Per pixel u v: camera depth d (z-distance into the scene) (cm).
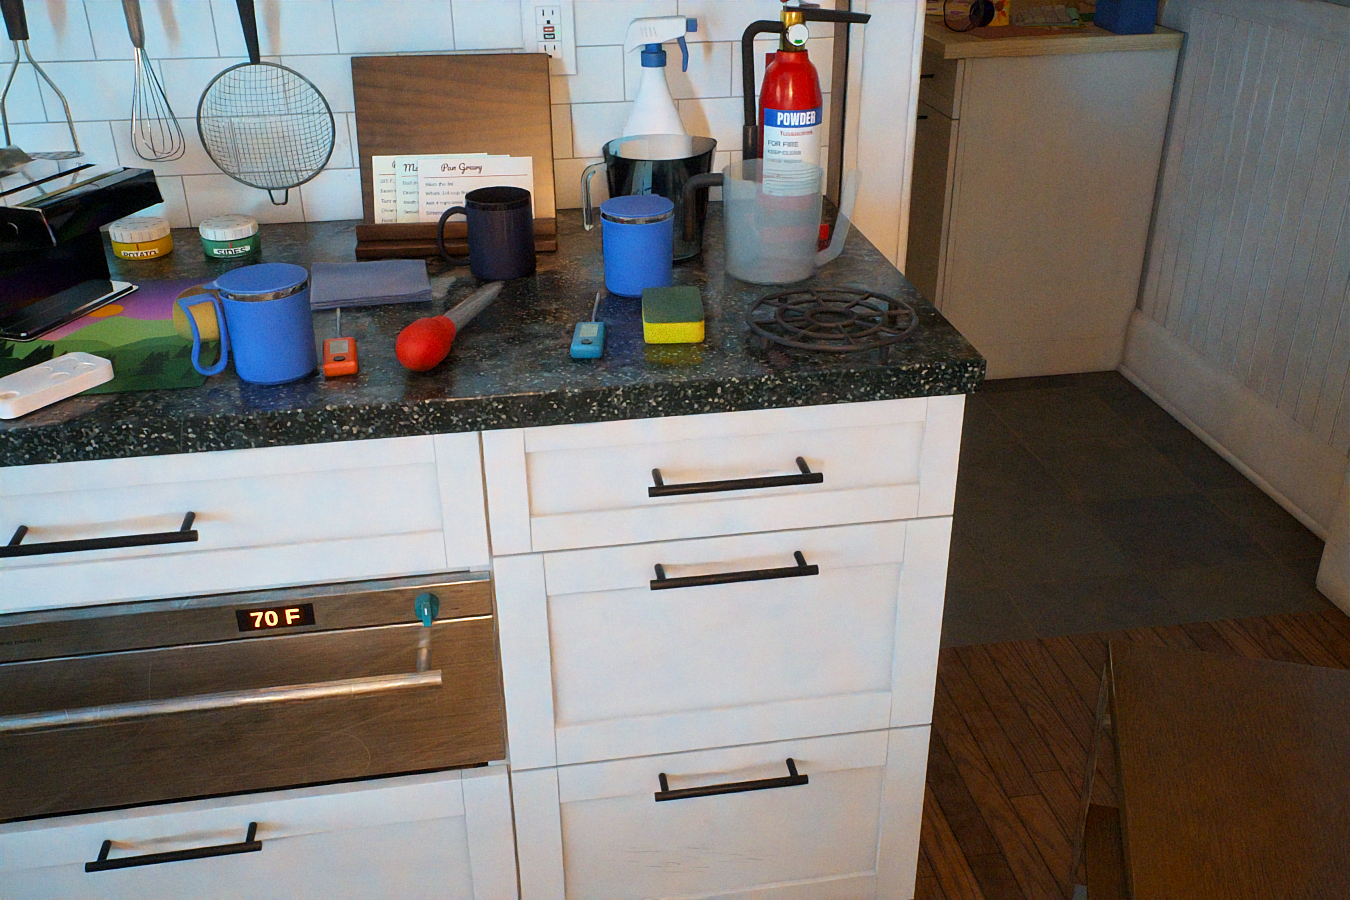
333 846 152.0
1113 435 320.5
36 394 121.0
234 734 141.6
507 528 135.4
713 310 144.7
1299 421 282.2
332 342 132.7
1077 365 355.0
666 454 135.3
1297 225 277.7
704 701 151.2
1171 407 331.3
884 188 187.7
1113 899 163.8
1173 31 318.1
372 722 143.9
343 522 132.8
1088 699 225.9
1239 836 135.1
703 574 142.1
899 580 147.6
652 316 134.2
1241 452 302.6
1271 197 286.0
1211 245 310.6
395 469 131.1
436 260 161.7
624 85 175.6
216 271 158.3
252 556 132.1
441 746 146.9
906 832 165.1
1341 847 133.7
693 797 151.3
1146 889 128.6
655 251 146.2
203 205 173.9
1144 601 253.6
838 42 178.7
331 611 136.5
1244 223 296.8
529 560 137.6
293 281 124.0
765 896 166.2
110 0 161.0
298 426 122.3
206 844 147.8
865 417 136.3
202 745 141.6
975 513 285.6
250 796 147.5
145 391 125.5
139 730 139.4
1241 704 154.8
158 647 135.4
